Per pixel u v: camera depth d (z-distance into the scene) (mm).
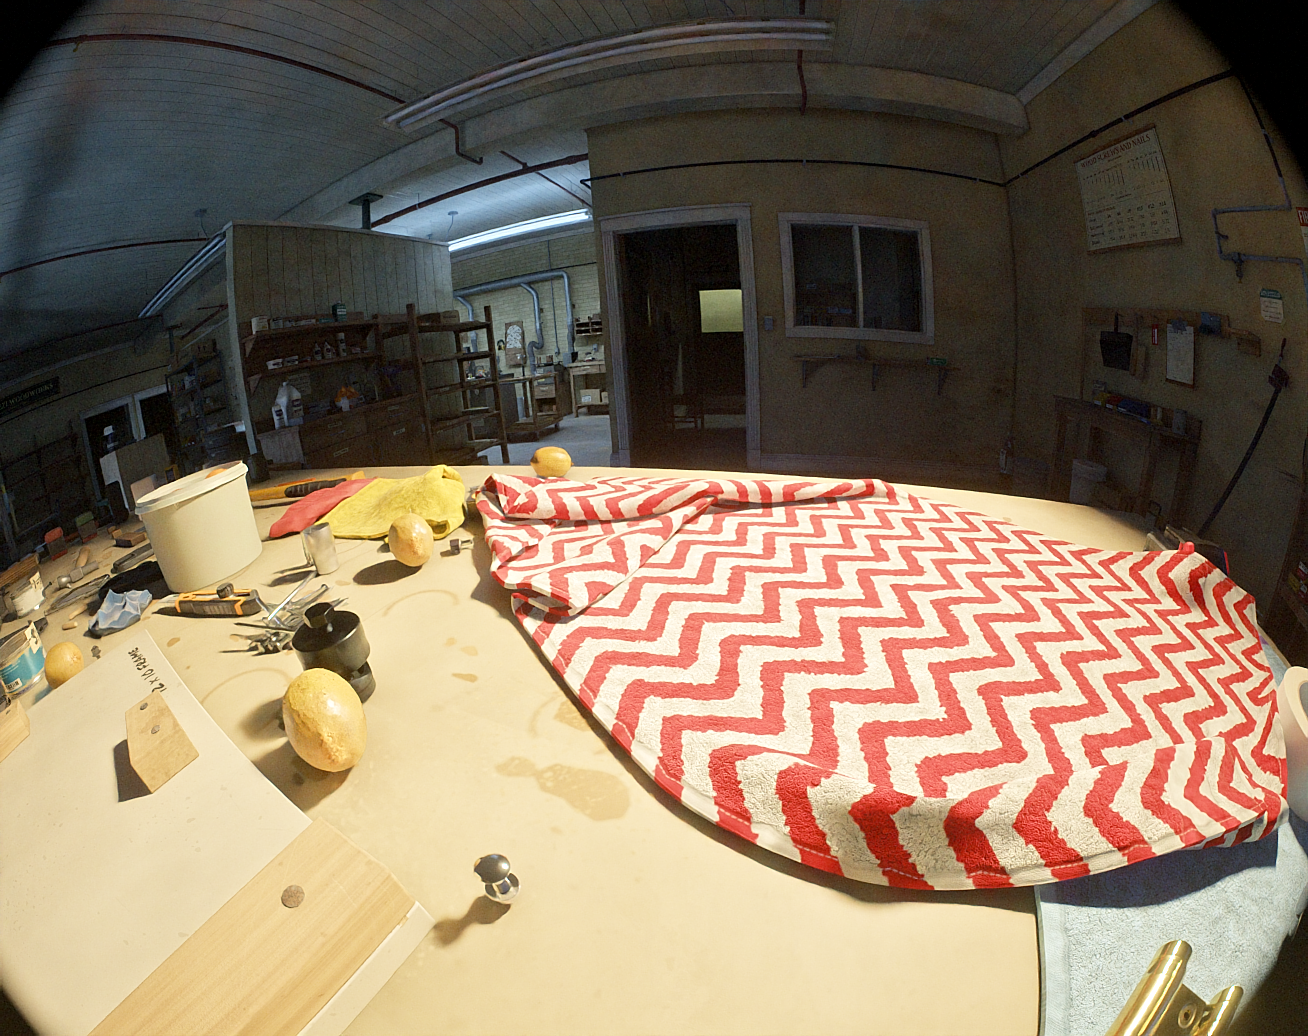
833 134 2587
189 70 741
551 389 7546
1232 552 819
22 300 1305
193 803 138
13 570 490
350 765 184
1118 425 1367
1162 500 1340
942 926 104
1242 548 752
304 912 90
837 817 145
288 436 2368
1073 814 106
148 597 368
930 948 98
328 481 692
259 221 2037
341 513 564
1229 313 612
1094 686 175
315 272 2656
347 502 580
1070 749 146
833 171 2736
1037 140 1597
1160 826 77
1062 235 1796
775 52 1898
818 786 155
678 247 6370
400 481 641
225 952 67
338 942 87
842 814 144
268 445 2453
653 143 2990
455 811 178
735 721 214
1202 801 71
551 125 2623
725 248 6446
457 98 1742
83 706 176
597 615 316
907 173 2552
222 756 170
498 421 4651
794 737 200
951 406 3217
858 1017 83
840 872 133
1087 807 105
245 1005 53
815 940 114
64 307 2151
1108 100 716
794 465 3778
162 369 5692
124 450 2247
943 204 2567
